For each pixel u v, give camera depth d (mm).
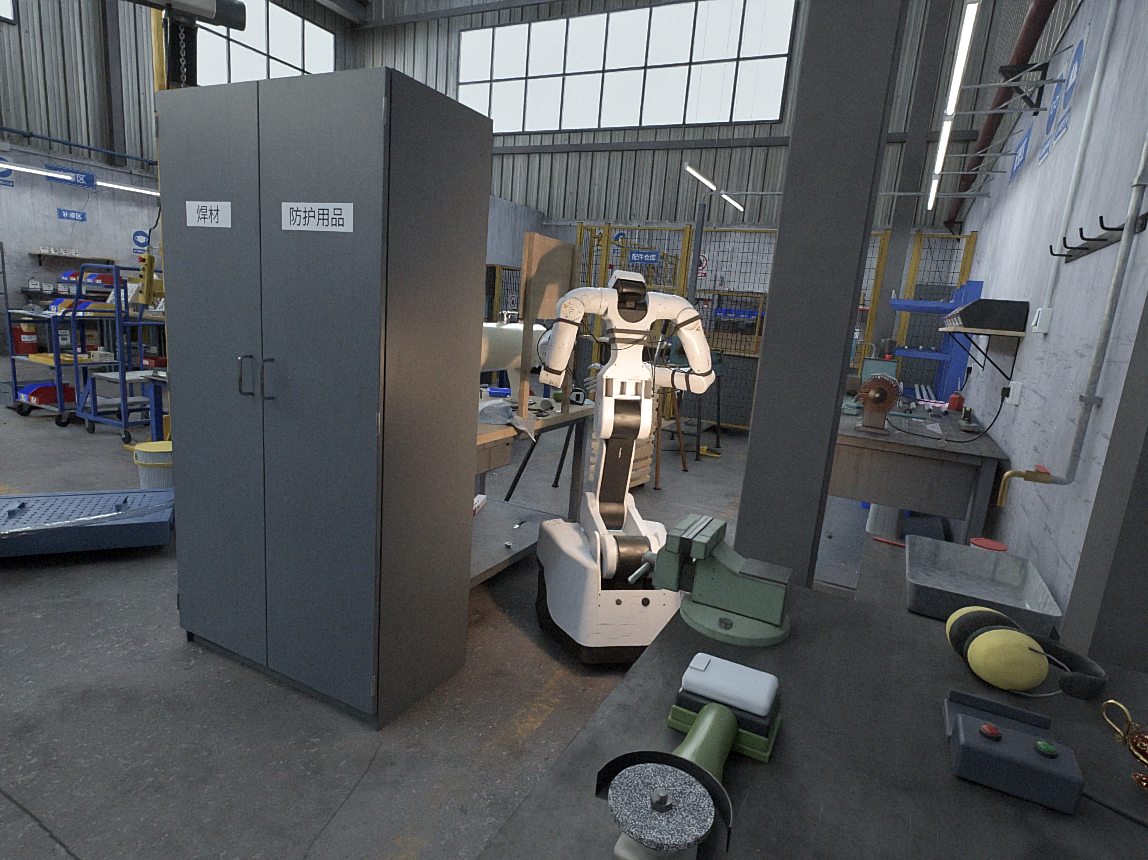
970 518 2492
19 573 2658
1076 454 1573
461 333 1940
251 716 1912
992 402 3169
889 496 2657
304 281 1735
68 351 7724
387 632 1857
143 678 2047
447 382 1918
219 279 1889
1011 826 625
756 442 1322
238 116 1758
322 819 1567
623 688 798
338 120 1604
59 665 2077
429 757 1806
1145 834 629
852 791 654
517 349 2897
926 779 681
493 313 10314
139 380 4712
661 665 857
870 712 791
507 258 10772
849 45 1147
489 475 4701
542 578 2586
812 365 1252
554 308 2772
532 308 2562
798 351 1260
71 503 2998
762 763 684
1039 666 838
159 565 2835
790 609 1056
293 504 1884
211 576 2115
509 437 2622
